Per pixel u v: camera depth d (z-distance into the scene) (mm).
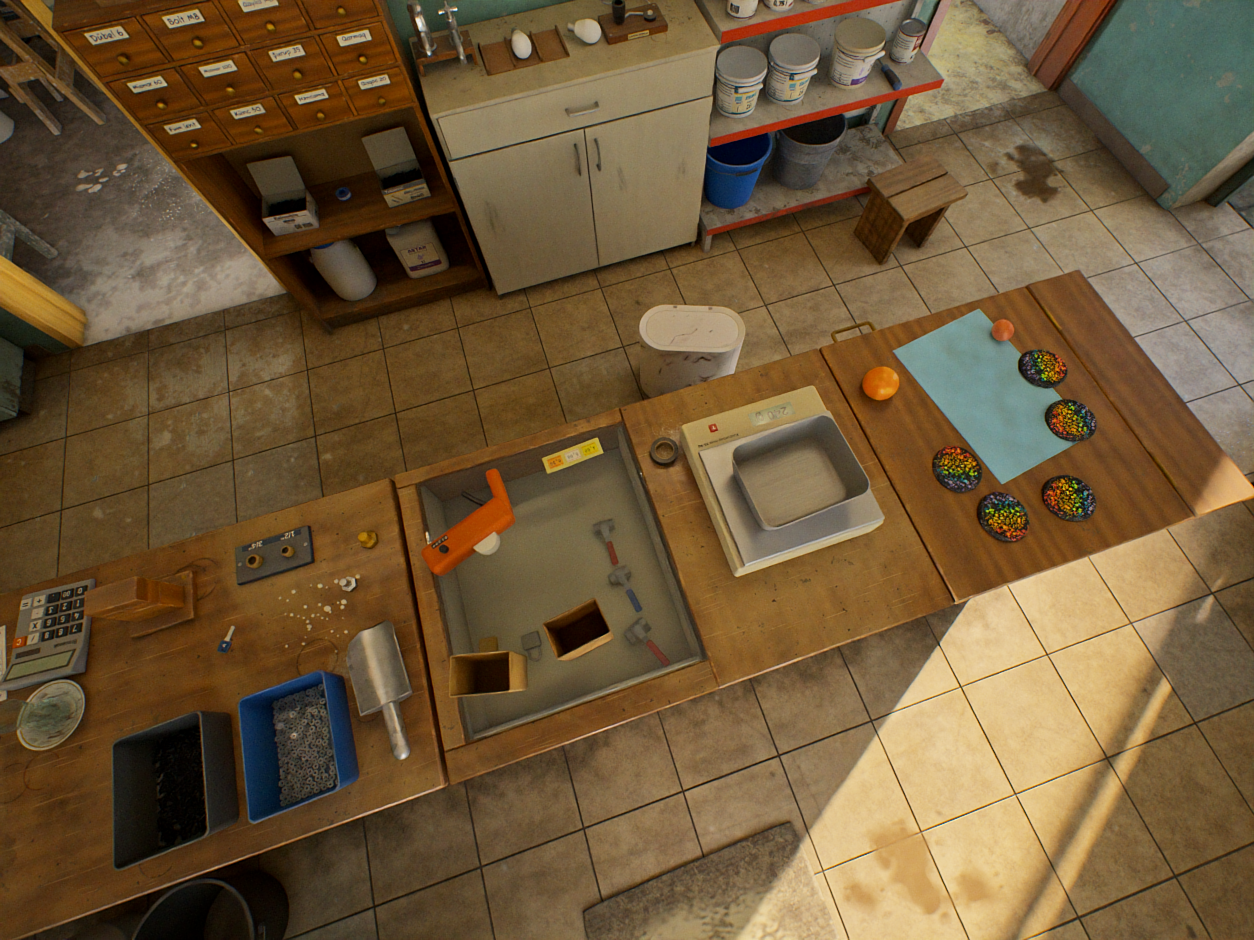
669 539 1118
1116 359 1246
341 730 956
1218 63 2246
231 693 1030
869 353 1267
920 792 1741
